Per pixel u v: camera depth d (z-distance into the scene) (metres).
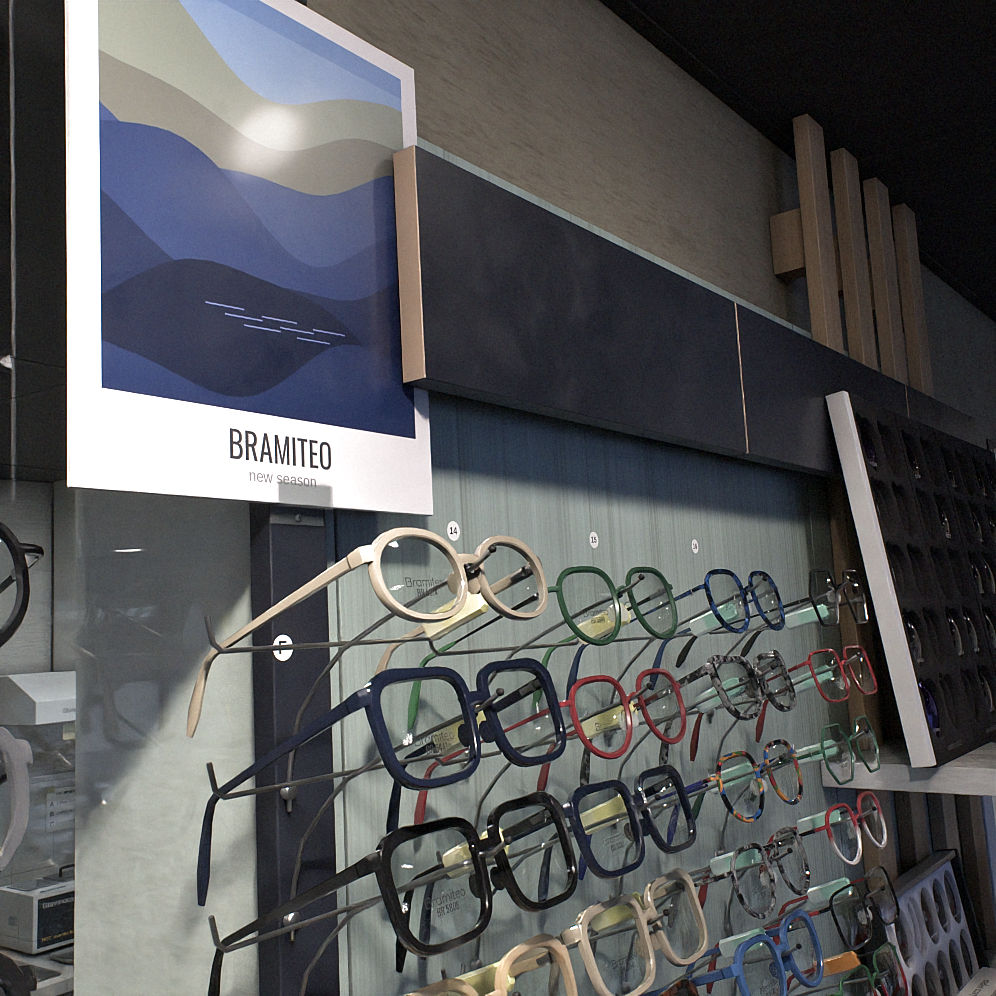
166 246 0.522
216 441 0.532
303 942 0.548
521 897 0.468
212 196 0.549
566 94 1.007
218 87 0.561
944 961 1.285
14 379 2.456
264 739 0.554
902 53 1.227
